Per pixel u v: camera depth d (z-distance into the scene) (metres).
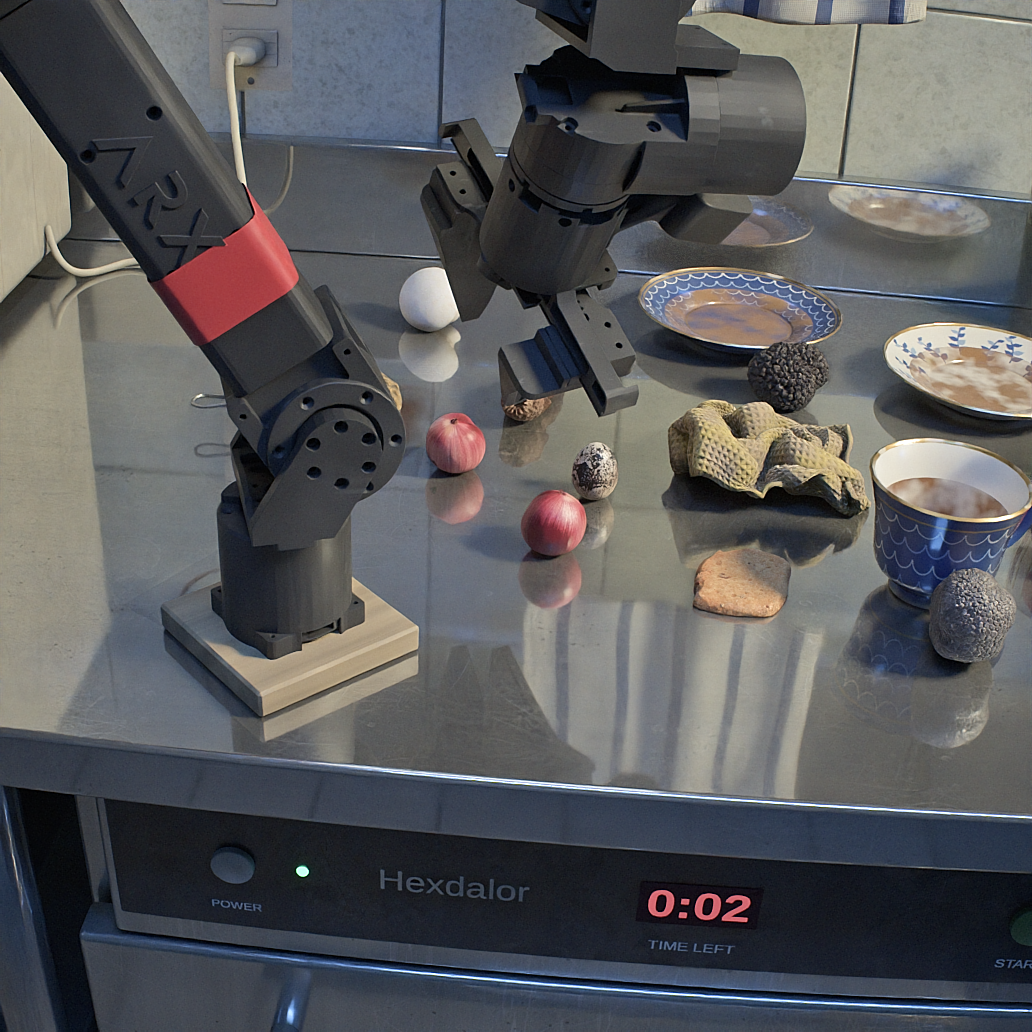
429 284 1.011
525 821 0.639
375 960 0.763
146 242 0.569
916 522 0.718
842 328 1.073
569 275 0.671
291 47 1.095
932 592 0.739
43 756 0.644
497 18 1.074
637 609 0.747
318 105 1.117
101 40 0.525
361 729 0.655
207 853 0.724
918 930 0.715
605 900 0.718
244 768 0.637
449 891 0.722
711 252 1.128
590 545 0.798
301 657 0.675
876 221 1.104
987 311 1.121
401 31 1.084
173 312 0.589
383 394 0.627
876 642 0.731
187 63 1.107
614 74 0.609
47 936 0.783
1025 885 0.696
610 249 1.134
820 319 1.047
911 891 0.702
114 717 0.652
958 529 0.709
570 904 0.721
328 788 0.638
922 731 0.670
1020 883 0.695
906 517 0.721
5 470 0.839
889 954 0.725
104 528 0.789
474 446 0.842
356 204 1.130
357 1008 0.774
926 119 1.085
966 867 0.636
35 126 1.030
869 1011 0.748
